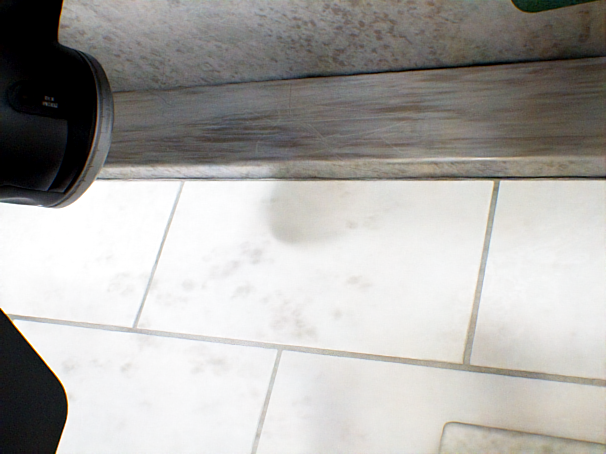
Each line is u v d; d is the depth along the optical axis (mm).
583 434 347
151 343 470
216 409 431
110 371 473
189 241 492
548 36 405
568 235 390
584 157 387
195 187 510
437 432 374
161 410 446
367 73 472
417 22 419
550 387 362
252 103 499
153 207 518
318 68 479
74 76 226
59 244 541
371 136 447
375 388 397
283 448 404
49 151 220
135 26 485
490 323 387
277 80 499
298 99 484
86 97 227
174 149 510
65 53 230
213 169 495
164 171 515
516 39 413
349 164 448
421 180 442
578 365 361
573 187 400
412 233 427
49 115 217
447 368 388
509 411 365
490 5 395
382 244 432
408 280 416
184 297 474
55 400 81
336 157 451
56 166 224
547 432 354
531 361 370
